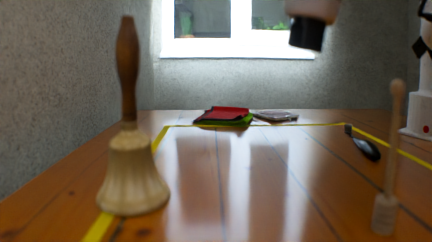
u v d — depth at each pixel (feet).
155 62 4.622
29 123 1.221
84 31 1.884
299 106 4.836
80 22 1.808
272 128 1.851
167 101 4.721
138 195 0.787
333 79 4.797
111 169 0.806
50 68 1.428
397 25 4.709
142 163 0.817
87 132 1.965
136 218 0.752
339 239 0.636
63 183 0.942
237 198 0.886
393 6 4.655
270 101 4.800
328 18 0.677
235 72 4.706
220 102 4.764
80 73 1.841
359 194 0.864
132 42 0.788
